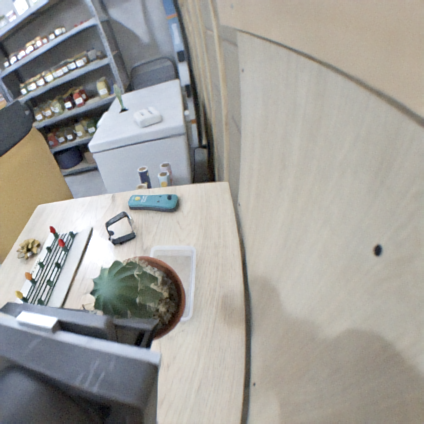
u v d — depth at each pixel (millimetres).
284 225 193
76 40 1859
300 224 154
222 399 270
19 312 123
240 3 153
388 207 56
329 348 101
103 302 159
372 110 54
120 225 607
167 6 1279
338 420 77
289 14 82
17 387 89
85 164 2709
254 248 323
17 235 1711
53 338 102
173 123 892
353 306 82
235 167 556
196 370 315
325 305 112
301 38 81
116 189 1318
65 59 2063
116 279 155
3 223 1629
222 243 420
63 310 110
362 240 76
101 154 1171
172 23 1362
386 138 51
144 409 63
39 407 81
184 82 1672
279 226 208
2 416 79
